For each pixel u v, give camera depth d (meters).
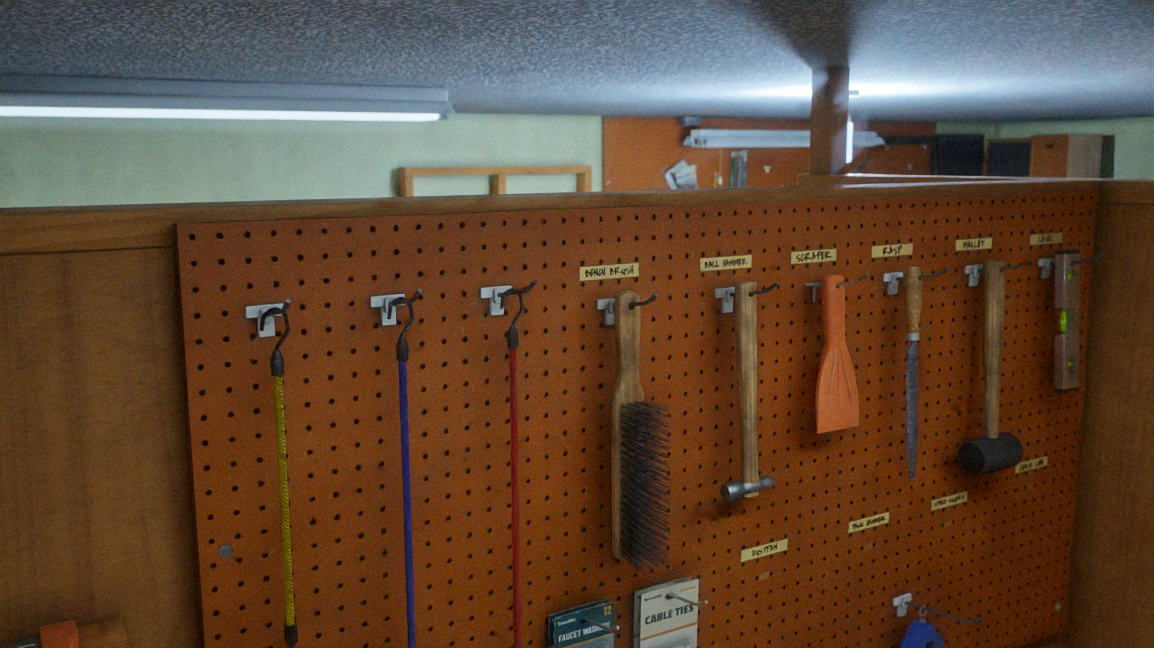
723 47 1.830
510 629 1.174
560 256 1.142
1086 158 5.484
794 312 1.338
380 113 2.765
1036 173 5.573
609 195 1.192
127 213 0.925
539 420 1.155
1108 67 2.310
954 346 1.514
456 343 1.089
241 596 1.003
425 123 4.465
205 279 0.947
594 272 1.168
